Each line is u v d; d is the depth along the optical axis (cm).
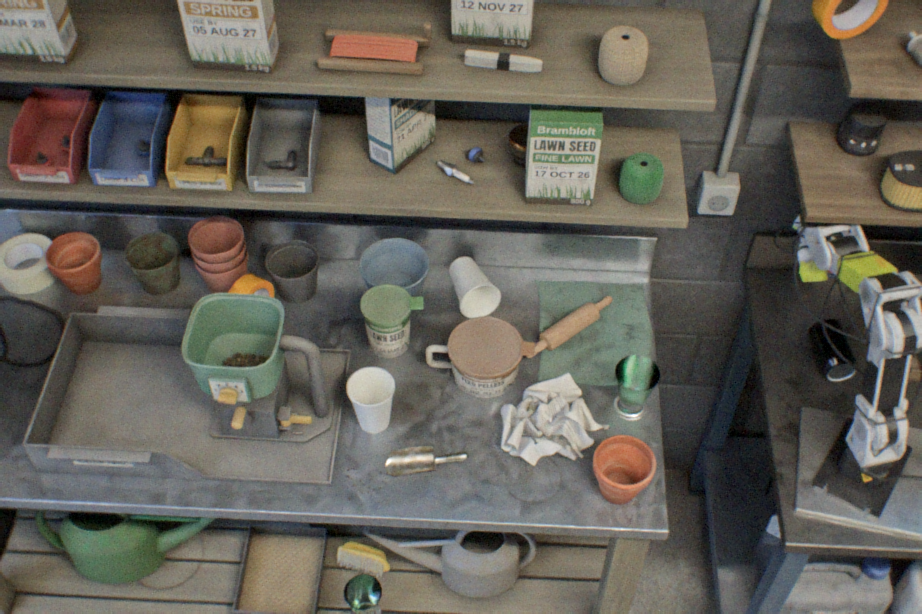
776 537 267.7
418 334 226.3
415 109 193.5
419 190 196.6
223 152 201.5
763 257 232.9
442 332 226.7
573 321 223.8
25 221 234.4
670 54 179.5
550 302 232.2
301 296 229.0
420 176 198.9
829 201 192.3
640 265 236.3
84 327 219.4
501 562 245.0
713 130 209.2
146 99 201.7
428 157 202.1
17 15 167.9
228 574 257.0
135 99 201.8
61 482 202.7
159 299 231.1
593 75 175.7
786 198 222.3
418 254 232.4
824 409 212.4
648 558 287.5
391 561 259.8
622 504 201.4
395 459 206.2
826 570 236.9
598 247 232.5
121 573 251.2
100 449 196.6
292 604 251.7
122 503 200.2
